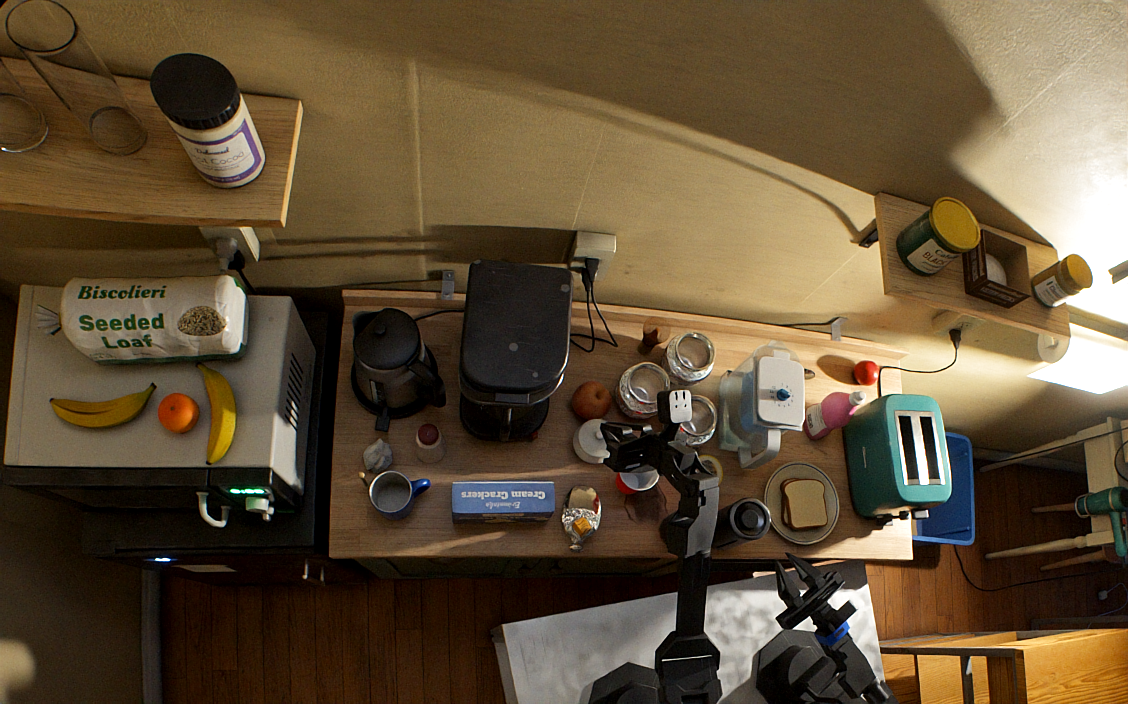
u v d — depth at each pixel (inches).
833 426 59.17
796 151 37.48
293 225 39.93
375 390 46.34
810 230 46.64
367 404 49.19
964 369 74.25
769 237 47.62
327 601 77.99
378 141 33.31
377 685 79.77
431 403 49.07
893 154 37.47
